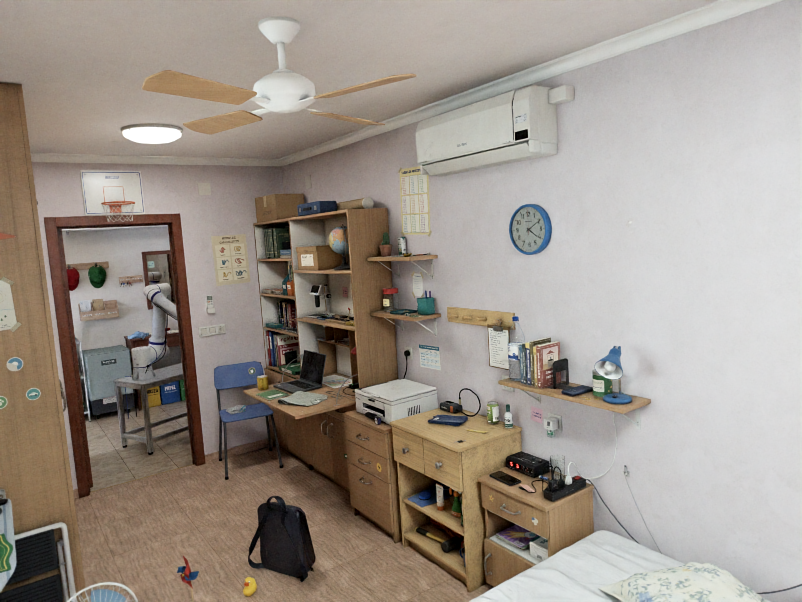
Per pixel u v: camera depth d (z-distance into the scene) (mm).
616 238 2506
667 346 2370
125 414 6576
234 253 4973
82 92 2645
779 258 1998
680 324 2314
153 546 3586
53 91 2599
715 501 2278
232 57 2290
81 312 6559
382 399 3456
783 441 2052
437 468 2942
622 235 2481
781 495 2077
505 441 3021
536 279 2901
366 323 3818
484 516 2959
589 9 2022
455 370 3502
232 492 4301
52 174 4178
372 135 3938
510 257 3029
